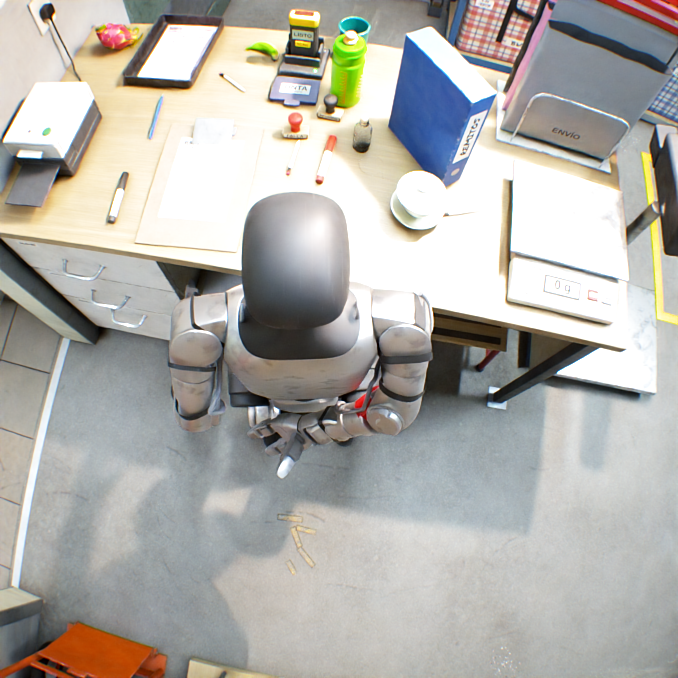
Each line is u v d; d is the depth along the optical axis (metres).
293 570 1.619
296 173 1.103
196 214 1.061
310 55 1.142
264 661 1.525
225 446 1.721
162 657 1.498
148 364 1.783
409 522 1.680
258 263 0.488
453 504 1.703
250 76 1.180
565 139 1.107
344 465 1.724
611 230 1.037
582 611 1.605
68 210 1.058
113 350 1.790
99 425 1.714
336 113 1.134
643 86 0.875
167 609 1.555
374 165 1.118
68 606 1.526
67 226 1.047
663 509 1.716
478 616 1.597
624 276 1.008
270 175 1.099
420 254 1.063
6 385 1.729
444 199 1.017
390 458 1.737
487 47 2.126
